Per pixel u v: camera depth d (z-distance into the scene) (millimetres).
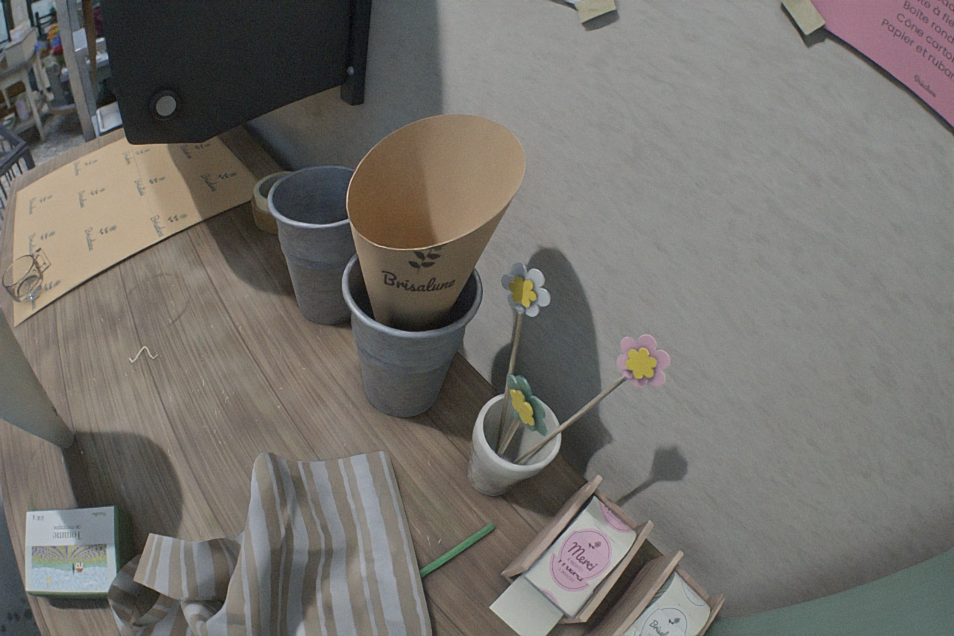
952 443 162
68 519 265
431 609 338
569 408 486
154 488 344
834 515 262
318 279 449
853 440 233
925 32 95
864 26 124
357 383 477
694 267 294
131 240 544
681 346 334
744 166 230
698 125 240
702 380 331
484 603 350
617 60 258
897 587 172
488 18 314
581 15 252
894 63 121
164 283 507
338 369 483
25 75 1680
